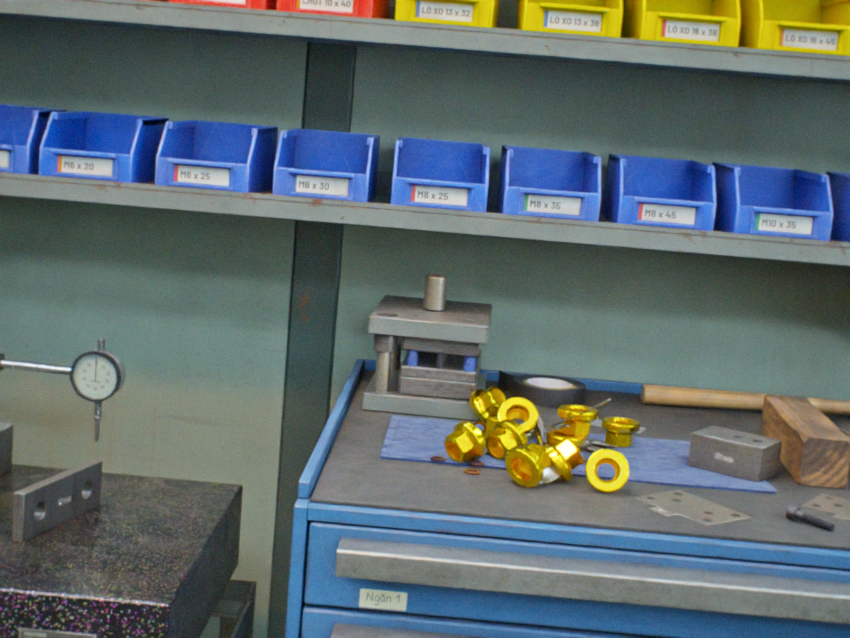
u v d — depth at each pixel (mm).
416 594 1228
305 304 1807
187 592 1371
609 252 1781
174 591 1319
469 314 1625
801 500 1351
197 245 1804
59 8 1562
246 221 1796
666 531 1221
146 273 1813
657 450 1491
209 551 1479
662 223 1575
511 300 1796
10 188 1595
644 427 1604
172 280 1812
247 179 1593
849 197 1606
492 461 1393
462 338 1555
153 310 1820
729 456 1406
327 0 1560
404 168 1739
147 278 1814
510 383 1739
